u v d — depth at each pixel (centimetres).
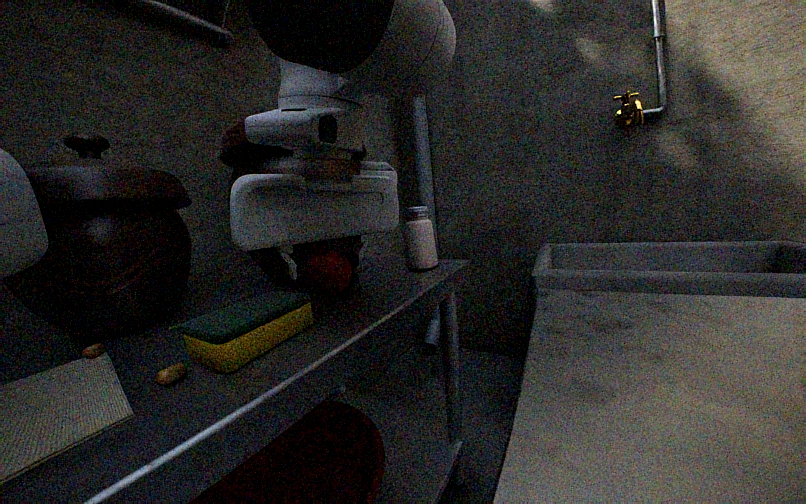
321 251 30.0
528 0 78.0
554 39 77.2
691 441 8.6
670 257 67.6
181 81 46.9
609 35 68.7
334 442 52.9
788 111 51.1
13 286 18.6
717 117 58.9
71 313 20.6
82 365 17.7
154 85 42.9
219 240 55.2
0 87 28.0
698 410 9.9
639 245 72.2
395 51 15.8
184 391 15.1
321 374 18.3
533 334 19.8
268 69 63.3
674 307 20.2
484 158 98.9
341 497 42.5
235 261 58.3
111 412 12.4
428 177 105.1
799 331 13.6
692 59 59.0
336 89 22.2
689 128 63.3
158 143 44.5
